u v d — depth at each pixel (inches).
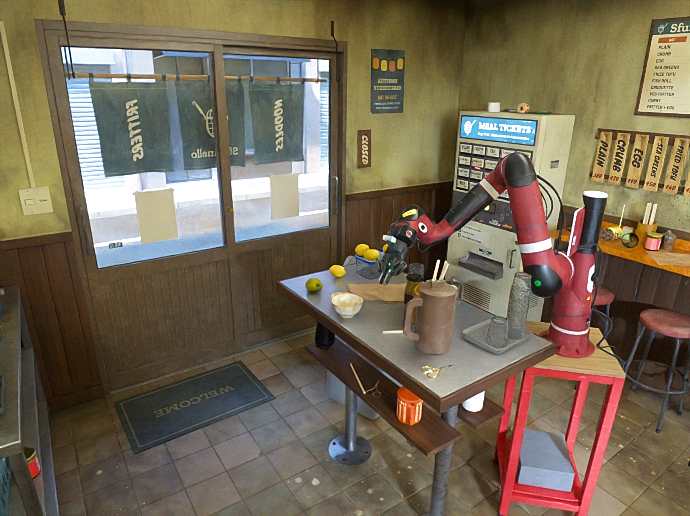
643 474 85.08
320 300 72.05
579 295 66.33
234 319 120.55
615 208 109.27
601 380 64.34
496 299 125.76
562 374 65.39
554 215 119.76
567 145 114.05
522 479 75.42
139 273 103.19
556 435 81.30
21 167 84.31
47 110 84.08
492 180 67.31
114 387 107.35
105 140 97.89
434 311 55.31
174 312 110.91
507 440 85.70
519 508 78.14
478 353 57.77
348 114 121.36
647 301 106.87
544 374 66.03
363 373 73.94
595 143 110.38
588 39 107.02
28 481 50.23
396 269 64.89
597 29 104.90
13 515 54.51
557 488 74.46
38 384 93.81
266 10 101.50
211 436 94.12
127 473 84.38
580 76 110.30
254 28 101.19
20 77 80.32
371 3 115.67
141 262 102.75
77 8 82.10
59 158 87.51
